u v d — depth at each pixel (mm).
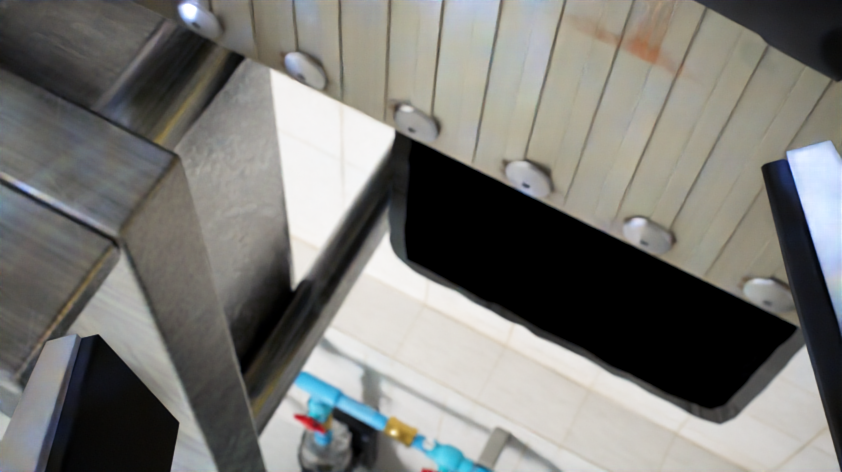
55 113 425
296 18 365
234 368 613
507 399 2566
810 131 289
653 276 760
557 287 755
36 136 420
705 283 758
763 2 197
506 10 310
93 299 490
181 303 492
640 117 318
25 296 393
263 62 400
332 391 2638
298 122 2221
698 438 2512
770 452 2389
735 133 305
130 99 453
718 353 736
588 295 752
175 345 510
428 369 2588
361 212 900
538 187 370
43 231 404
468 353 2608
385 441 3189
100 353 101
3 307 391
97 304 494
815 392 2086
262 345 854
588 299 751
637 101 313
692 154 320
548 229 771
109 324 513
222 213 666
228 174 645
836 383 72
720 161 318
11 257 399
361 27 351
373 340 2612
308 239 2682
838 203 81
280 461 3492
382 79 368
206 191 627
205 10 387
